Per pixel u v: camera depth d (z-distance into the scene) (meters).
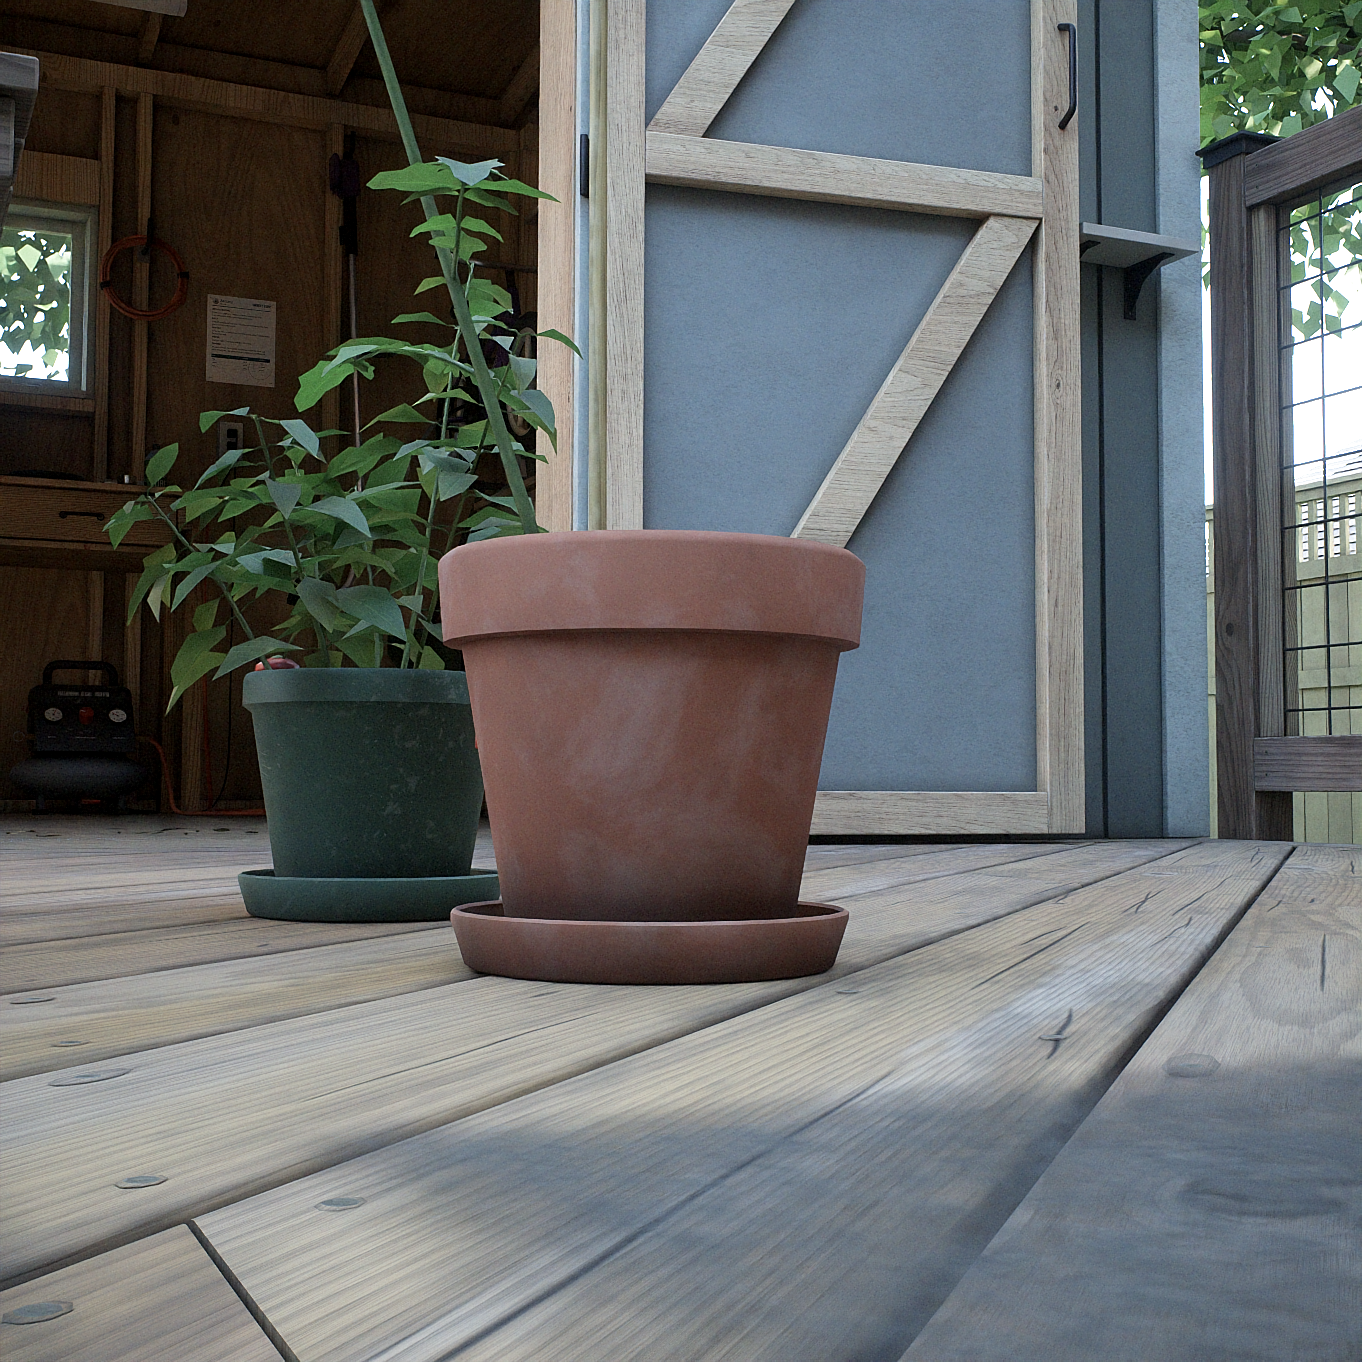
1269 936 1.003
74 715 4.923
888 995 0.706
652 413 2.596
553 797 0.762
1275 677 2.951
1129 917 1.146
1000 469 2.763
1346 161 2.814
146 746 5.481
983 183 2.740
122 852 2.188
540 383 2.750
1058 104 2.788
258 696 1.107
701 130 2.610
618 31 2.574
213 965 0.819
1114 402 3.046
